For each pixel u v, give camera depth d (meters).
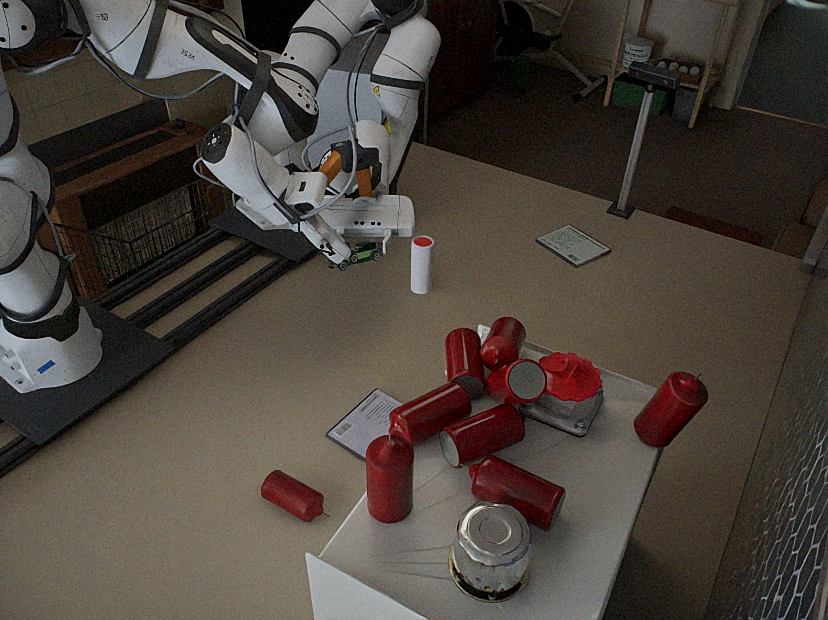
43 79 2.174
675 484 1.147
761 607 0.603
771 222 3.416
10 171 1.059
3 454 1.129
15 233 1.024
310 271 1.600
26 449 1.143
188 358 1.357
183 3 1.029
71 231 2.234
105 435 1.198
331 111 2.643
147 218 2.547
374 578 0.678
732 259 1.686
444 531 0.722
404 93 1.439
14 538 1.037
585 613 0.656
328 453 1.180
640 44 4.326
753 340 1.446
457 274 1.606
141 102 2.499
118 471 1.139
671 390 0.765
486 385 0.846
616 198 3.567
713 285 1.598
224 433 1.209
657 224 1.807
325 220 1.346
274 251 1.602
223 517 1.075
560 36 4.549
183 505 1.090
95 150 2.427
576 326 1.467
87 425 1.215
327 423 1.233
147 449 1.177
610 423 0.848
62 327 1.193
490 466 0.730
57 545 1.029
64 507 1.082
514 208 1.853
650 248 1.715
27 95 2.151
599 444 0.821
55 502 1.089
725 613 0.789
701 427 1.249
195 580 0.991
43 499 1.092
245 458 1.167
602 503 0.755
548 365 0.849
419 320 1.469
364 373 1.337
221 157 1.058
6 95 0.979
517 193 1.919
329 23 1.443
